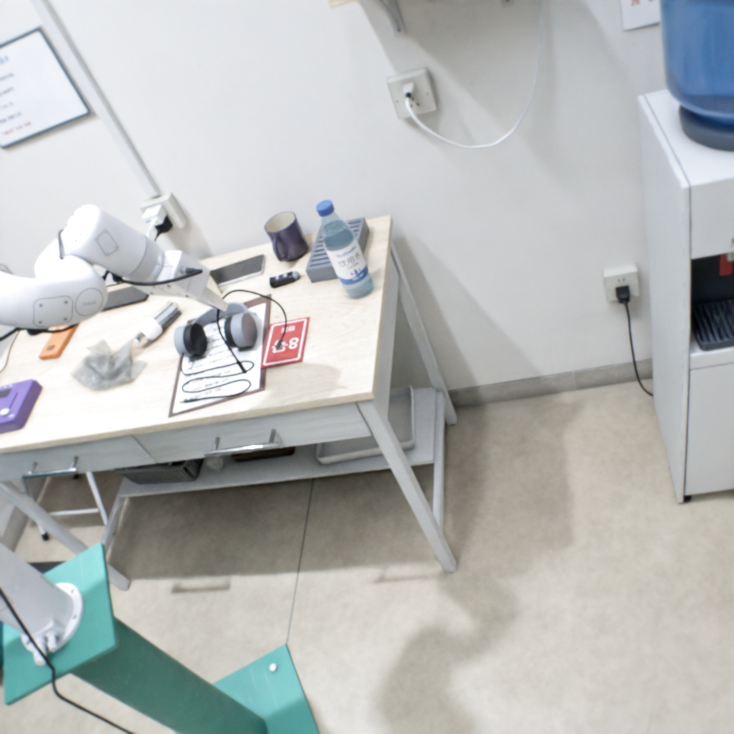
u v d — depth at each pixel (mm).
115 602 1988
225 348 1409
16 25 1313
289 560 1900
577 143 1420
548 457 1857
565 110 1368
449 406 1981
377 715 1515
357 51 1317
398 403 1929
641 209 1523
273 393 1269
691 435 1416
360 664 1617
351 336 1309
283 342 1357
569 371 1938
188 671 1324
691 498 1627
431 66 1327
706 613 1425
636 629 1457
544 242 1620
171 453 1414
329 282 1456
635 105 1341
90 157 1545
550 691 1428
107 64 1370
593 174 1471
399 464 1371
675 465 1566
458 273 1714
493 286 1735
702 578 1482
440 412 1881
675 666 1372
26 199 1647
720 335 1248
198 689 1324
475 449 1959
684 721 1291
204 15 1283
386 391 1363
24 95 1424
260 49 1328
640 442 1788
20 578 965
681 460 1483
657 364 1628
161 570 2019
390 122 1427
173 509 2180
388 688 1552
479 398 2046
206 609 1870
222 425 1324
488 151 1457
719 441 1423
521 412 1996
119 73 1384
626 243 1597
